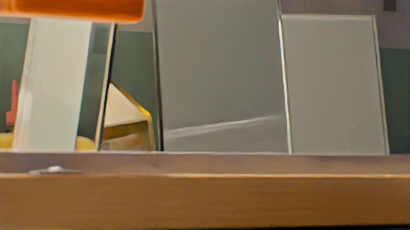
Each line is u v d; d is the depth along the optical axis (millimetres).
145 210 760
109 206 748
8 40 1631
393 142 1936
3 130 1615
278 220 807
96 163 801
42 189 727
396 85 1950
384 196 853
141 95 1722
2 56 1624
